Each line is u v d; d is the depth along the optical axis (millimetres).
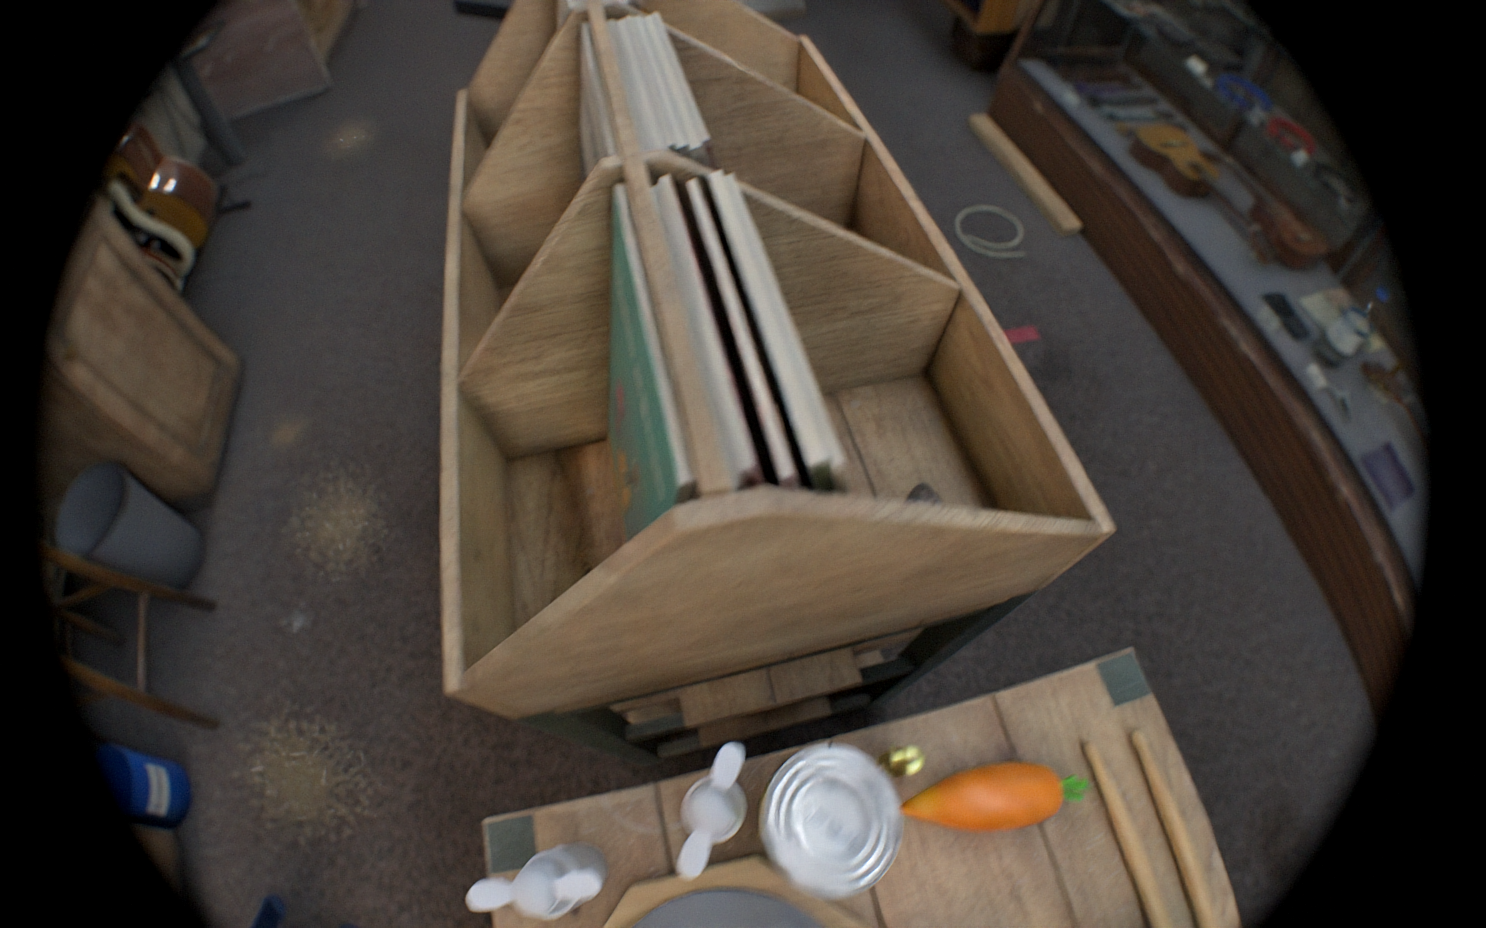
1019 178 2014
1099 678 435
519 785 1154
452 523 455
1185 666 1226
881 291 542
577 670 413
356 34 2856
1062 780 388
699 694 818
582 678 436
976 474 613
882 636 585
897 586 417
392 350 1716
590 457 633
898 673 863
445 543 447
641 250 354
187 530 1365
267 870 1060
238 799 1127
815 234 468
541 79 552
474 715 1221
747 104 624
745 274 343
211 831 1090
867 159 702
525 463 631
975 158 2104
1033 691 432
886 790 317
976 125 2163
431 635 1305
